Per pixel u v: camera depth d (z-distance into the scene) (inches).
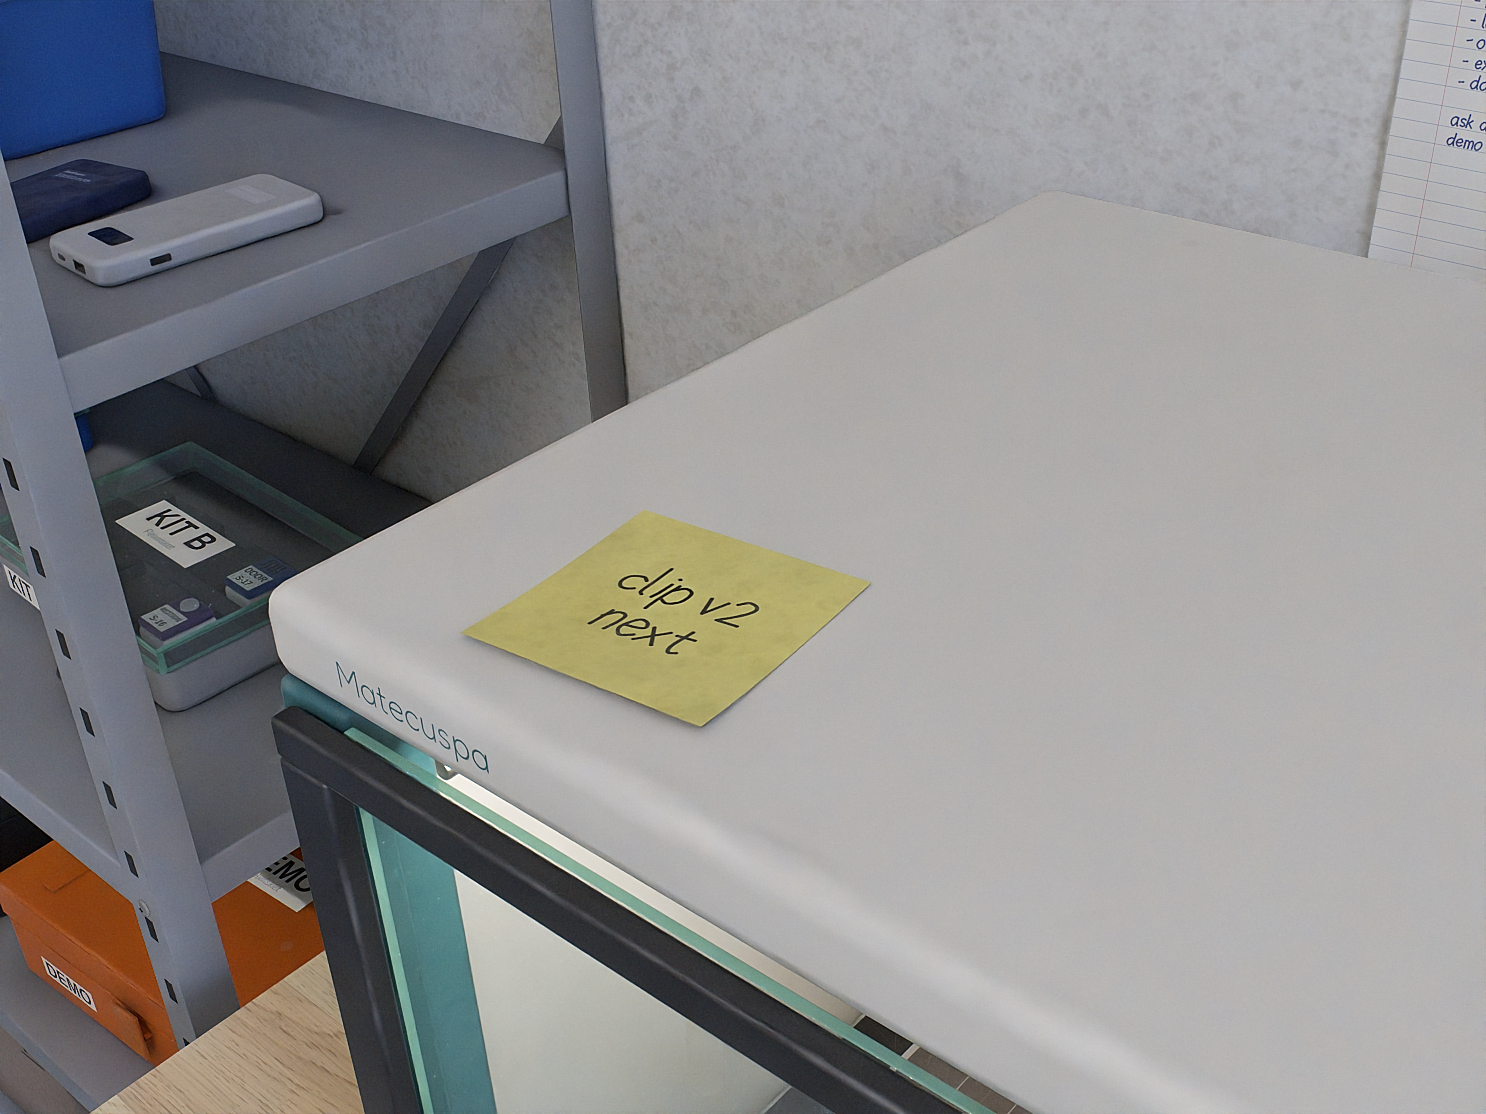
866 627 16.50
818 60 34.74
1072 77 30.92
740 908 14.00
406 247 36.50
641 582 17.40
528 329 45.27
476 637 16.52
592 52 38.70
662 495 19.00
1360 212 28.32
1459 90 26.28
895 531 18.08
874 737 14.98
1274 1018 11.94
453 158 40.46
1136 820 13.85
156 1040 48.48
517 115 41.85
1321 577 16.91
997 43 31.69
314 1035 36.19
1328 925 12.71
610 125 39.75
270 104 45.39
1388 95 27.16
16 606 47.53
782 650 16.20
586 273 40.86
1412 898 12.92
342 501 52.03
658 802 14.42
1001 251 25.02
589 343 41.72
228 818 38.98
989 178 33.12
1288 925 12.73
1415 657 15.65
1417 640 15.88
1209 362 21.38
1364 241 28.49
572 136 39.06
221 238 35.29
